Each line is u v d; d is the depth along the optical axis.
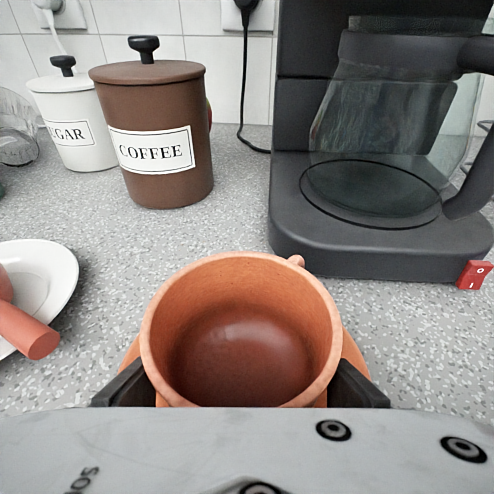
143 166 0.274
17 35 0.485
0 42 0.495
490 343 0.189
